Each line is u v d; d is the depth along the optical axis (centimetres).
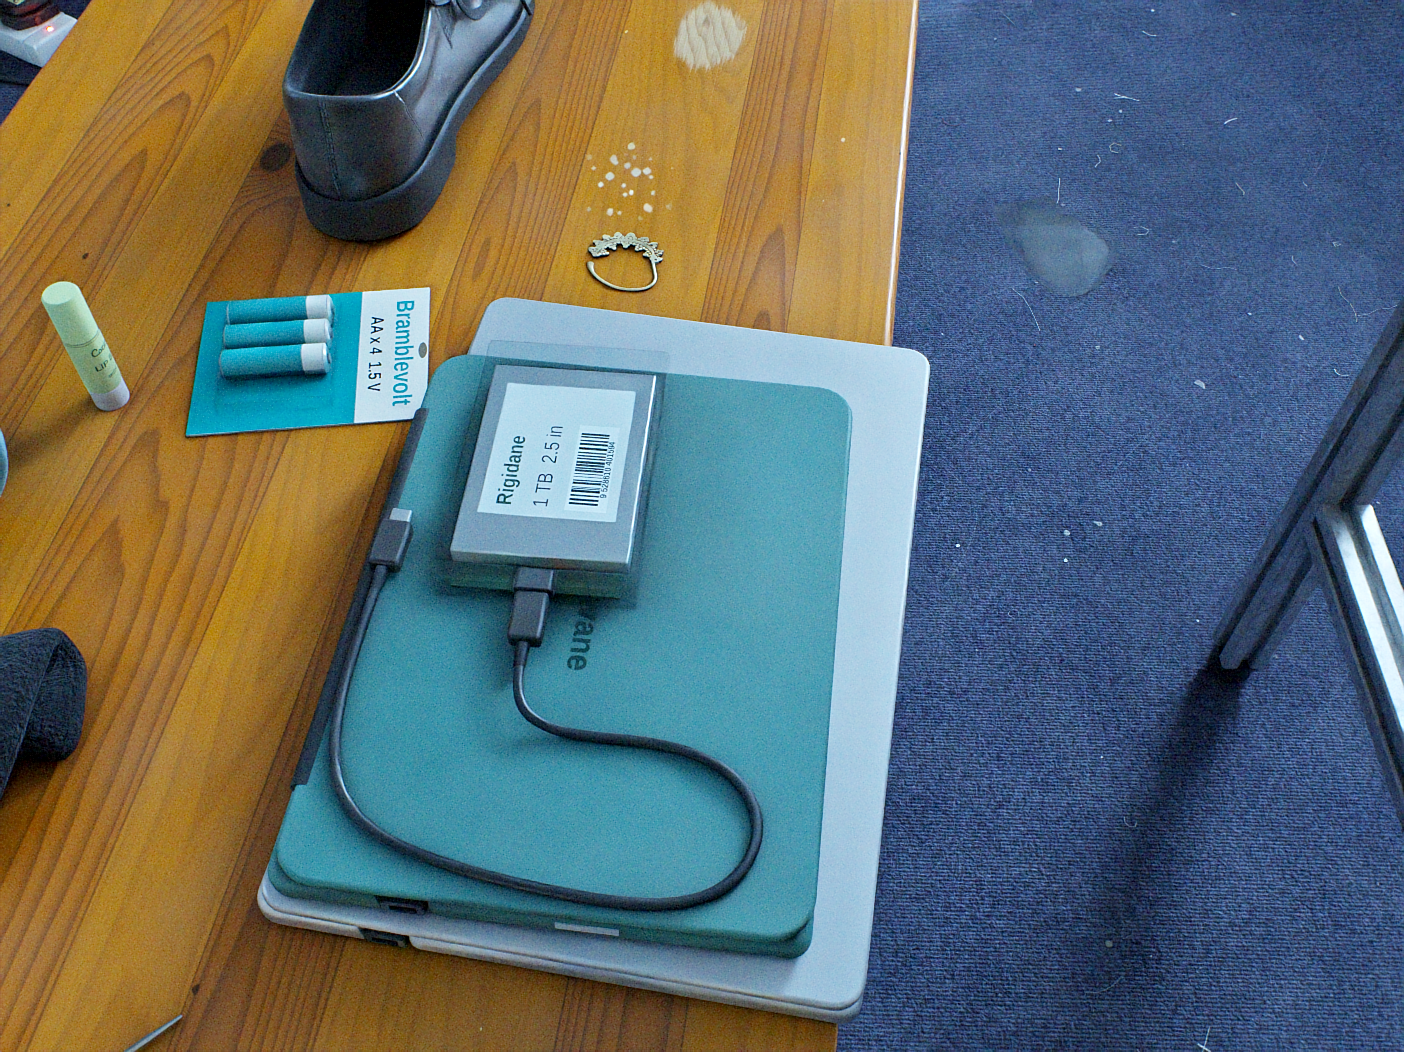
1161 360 120.5
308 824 47.1
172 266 69.8
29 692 51.4
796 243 71.3
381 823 47.2
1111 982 87.2
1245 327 123.1
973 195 133.8
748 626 52.2
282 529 59.8
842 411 58.8
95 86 78.9
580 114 77.7
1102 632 103.2
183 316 67.7
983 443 114.5
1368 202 133.6
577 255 70.6
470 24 75.1
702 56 81.2
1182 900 90.5
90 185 73.6
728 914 45.3
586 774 48.3
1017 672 101.0
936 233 130.4
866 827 49.4
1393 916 90.0
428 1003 47.4
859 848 48.9
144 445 62.6
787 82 79.7
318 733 49.2
